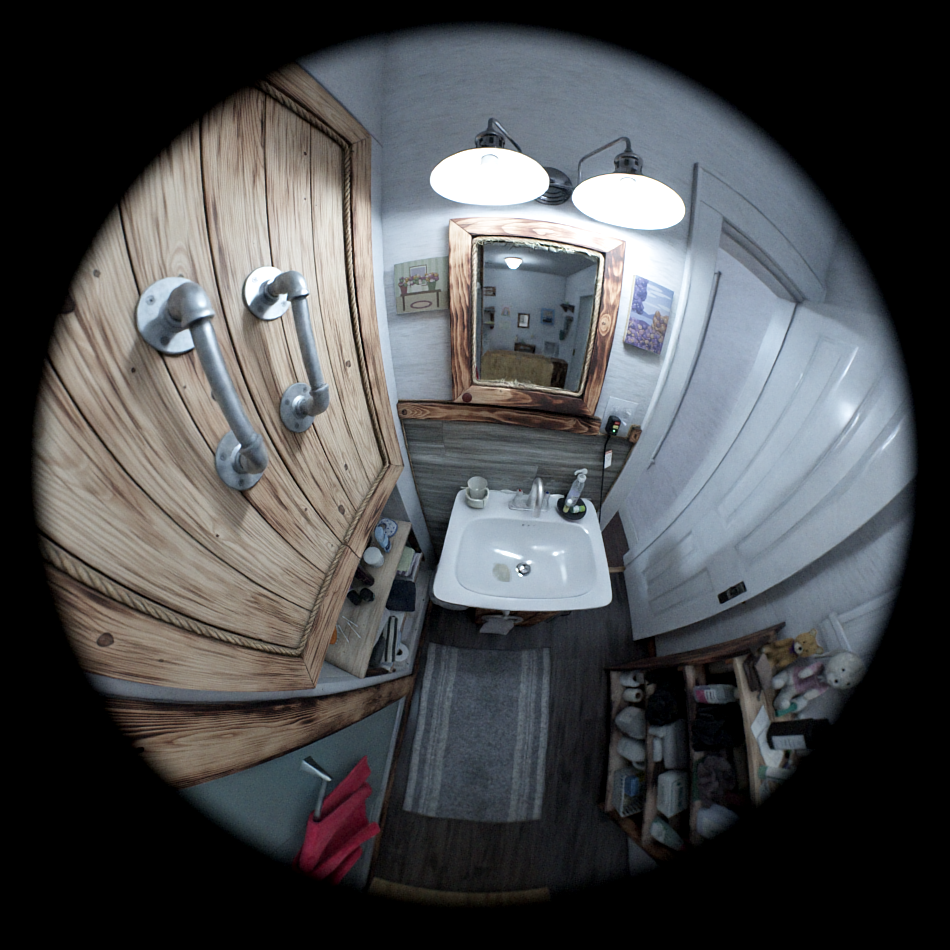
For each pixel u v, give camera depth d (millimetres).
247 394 155
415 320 488
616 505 833
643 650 835
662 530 1035
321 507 328
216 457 120
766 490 317
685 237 163
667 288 277
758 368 322
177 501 72
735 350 465
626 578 1282
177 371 58
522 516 773
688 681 276
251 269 90
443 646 1030
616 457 675
